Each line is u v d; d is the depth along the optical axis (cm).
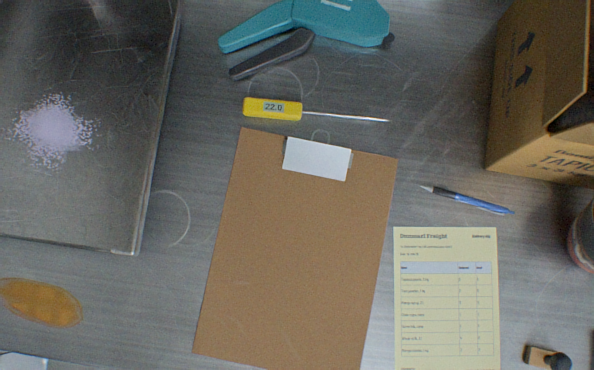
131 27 73.8
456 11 83.9
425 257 77.8
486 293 77.0
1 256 77.4
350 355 75.2
